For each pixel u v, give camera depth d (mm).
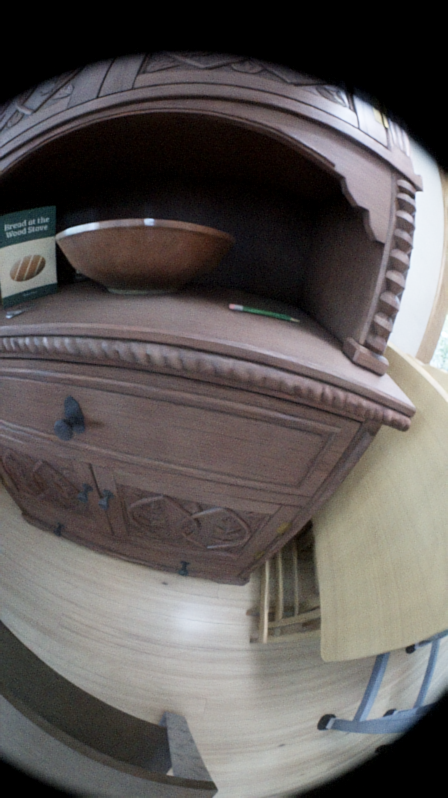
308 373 174
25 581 526
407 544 158
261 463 274
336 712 212
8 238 199
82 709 209
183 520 415
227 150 170
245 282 460
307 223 325
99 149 155
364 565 223
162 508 406
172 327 183
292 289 443
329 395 177
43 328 186
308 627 506
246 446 261
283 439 244
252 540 431
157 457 300
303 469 275
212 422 248
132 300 261
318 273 338
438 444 142
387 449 242
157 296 291
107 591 577
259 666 426
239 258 425
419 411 182
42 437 333
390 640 107
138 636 488
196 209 362
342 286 254
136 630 502
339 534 309
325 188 191
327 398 179
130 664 418
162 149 183
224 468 291
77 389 251
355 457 237
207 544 481
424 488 155
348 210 182
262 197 313
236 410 238
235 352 177
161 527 460
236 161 204
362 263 190
